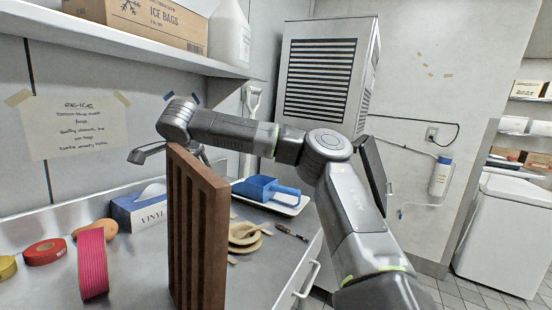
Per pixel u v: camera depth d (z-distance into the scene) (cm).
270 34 138.0
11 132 50.7
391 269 23.7
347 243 26.9
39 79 52.9
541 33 262.3
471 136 158.7
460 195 167.8
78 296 45.2
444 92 161.3
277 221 81.8
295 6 159.6
